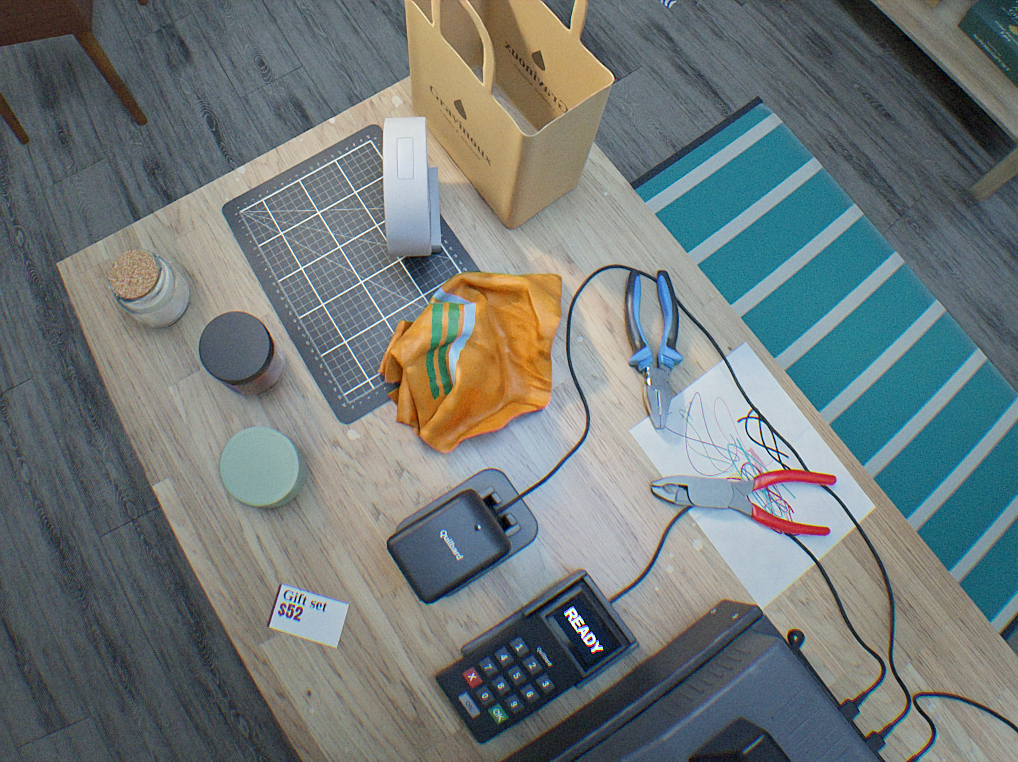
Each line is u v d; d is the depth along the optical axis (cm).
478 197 93.8
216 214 92.5
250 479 70.1
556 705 60.5
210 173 194.5
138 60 214.8
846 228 182.1
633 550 69.6
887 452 149.0
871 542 67.9
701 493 71.5
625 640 60.5
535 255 89.4
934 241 179.0
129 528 143.3
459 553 57.0
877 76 209.0
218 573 68.3
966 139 195.9
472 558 56.7
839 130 199.2
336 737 58.7
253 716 121.3
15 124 191.9
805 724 45.3
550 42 83.8
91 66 213.5
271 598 67.0
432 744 58.4
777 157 194.7
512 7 87.7
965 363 159.3
